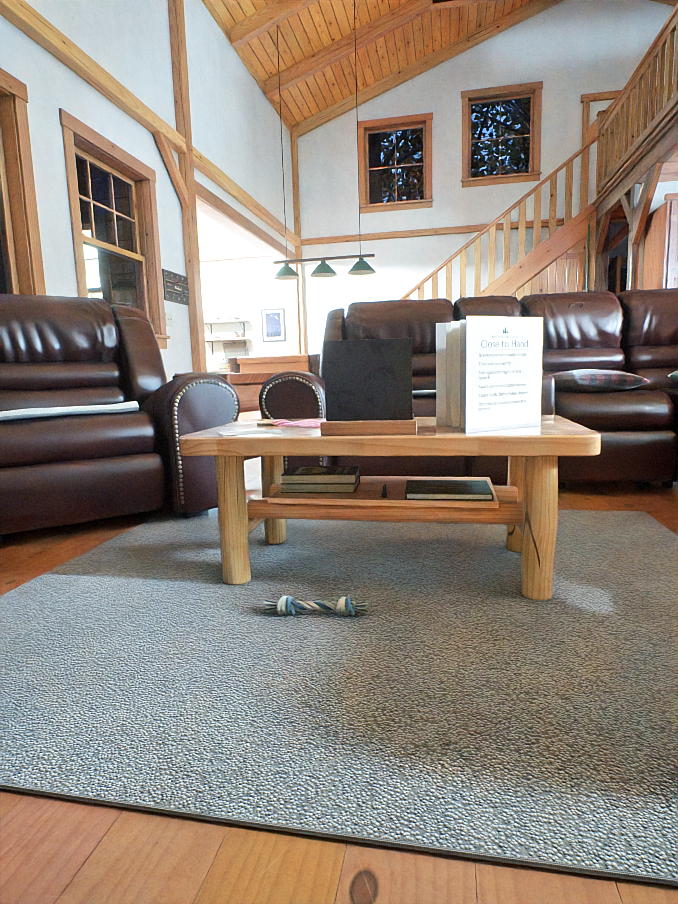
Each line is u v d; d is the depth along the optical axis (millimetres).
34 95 3285
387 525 2142
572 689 1024
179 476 2228
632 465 2476
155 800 786
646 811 738
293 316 9093
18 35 3155
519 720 940
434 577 1596
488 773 819
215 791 800
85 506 2088
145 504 2220
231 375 3016
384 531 2064
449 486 1567
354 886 655
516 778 807
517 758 848
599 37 7709
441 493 1486
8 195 3209
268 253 8116
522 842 697
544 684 1043
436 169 8420
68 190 3580
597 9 7659
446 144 8335
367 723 945
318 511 1592
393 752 871
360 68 7829
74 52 3503
